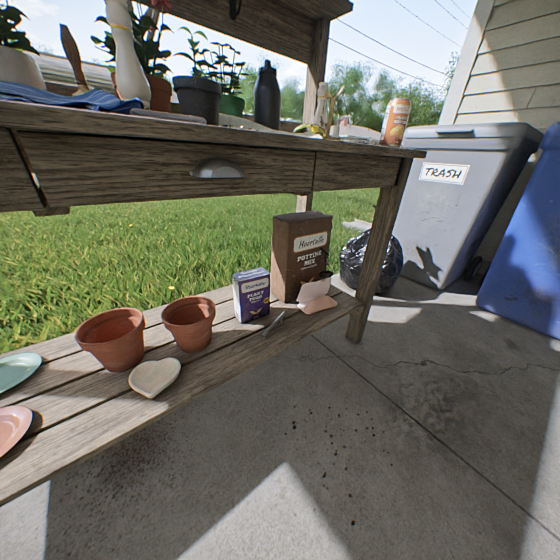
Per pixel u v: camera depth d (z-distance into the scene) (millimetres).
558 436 791
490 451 738
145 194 344
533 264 1191
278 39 803
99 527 548
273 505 598
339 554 530
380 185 715
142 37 472
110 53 506
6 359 644
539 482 672
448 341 1183
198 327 646
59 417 528
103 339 661
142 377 620
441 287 1602
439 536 564
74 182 292
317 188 556
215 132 335
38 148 263
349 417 811
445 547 549
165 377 624
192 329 639
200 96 397
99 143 292
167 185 357
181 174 363
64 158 278
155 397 582
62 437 493
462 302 1524
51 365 649
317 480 649
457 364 1051
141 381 609
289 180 495
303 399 861
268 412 812
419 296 1563
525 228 1169
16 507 570
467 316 1387
